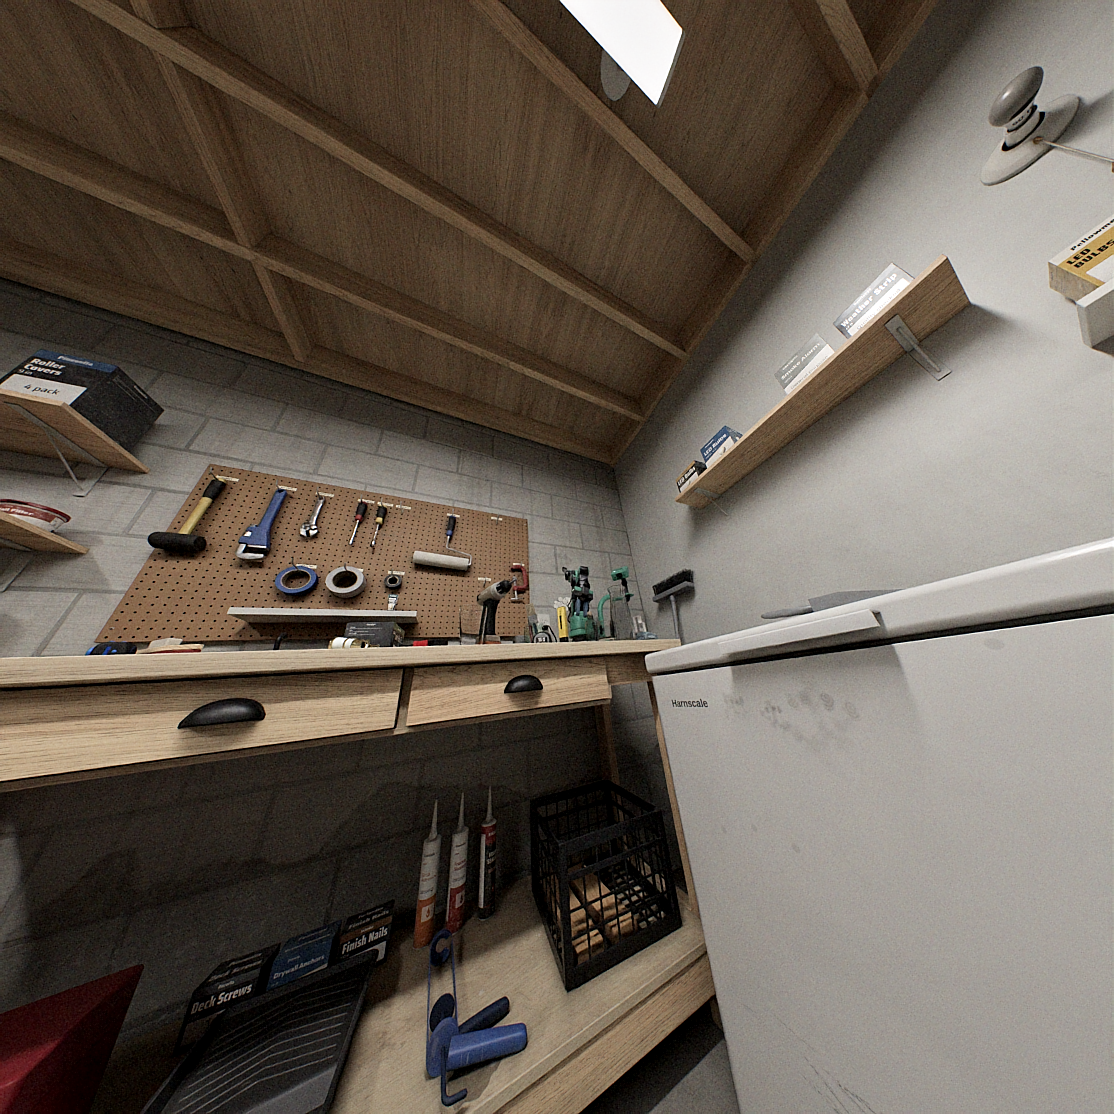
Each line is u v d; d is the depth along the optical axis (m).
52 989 0.557
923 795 0.318
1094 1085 0.225
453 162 0.987
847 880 0.370
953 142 0.697
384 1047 0.499
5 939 0.558
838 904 0.376
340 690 0.529
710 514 1.291
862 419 0.814
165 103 0.842
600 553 1.745
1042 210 0.576
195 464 1.033
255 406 1.215
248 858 0.722
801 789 0.426
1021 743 0.267
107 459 0.898
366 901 0.774
